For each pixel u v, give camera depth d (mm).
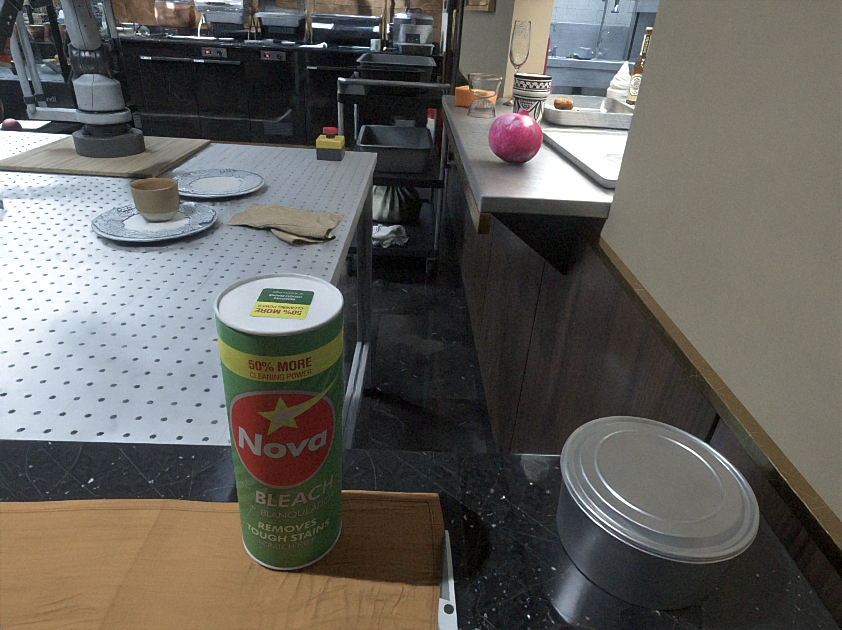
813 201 418
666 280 642
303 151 1542
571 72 4845
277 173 1332
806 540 393
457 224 2917
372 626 316
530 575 352
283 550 333
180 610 318
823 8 415
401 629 316
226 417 549
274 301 286
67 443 431
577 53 5154
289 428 287
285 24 4809
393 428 1794
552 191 852
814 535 382
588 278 867
